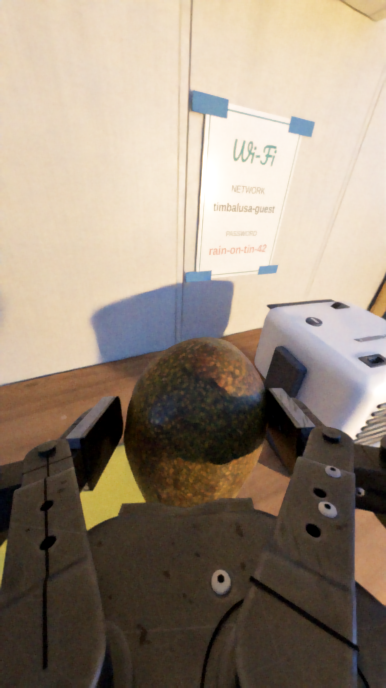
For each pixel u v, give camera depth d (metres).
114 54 0.213
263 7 0.242
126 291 0.333
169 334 0.408
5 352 0.304
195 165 0.289
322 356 0.200
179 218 0.313
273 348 0.260
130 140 0.249
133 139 0.250
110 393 0.321
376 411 0.182
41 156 0.226
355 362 0.186
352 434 0.195
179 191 0.296
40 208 0.245
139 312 0.360
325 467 0.055
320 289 0.534
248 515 0.051
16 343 0.304
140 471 0.101
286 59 0.274
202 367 0.097
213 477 0.093
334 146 0.360
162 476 0.096
